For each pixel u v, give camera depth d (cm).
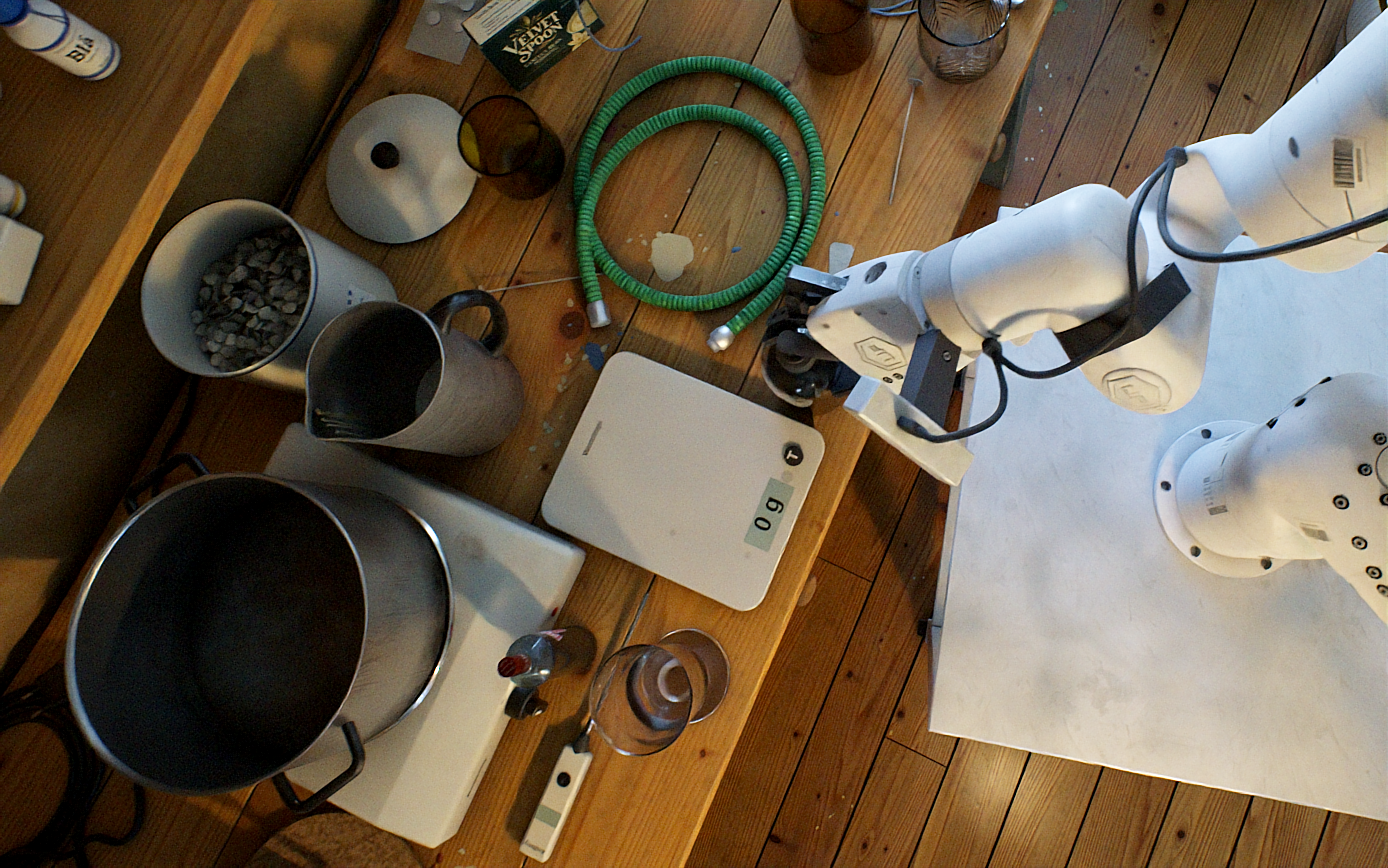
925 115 99.5
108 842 92.3
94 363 92.6
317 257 87.3
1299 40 191.2
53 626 97.4
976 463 88.9
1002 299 64.1
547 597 88.9
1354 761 82.0
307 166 103.6
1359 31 174.1
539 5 95.6
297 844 90.7
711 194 99.9
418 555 84.4
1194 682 84.1
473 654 87.6
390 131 101.6
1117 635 85.3
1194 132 189.7
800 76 101.4
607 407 94.9
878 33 101.5
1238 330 89.1
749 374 96.1
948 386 67.5
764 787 174.7
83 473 96.3
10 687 96.6
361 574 74.7
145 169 66.2
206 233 90.3
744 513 91.9
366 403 89.7
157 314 87.7
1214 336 89.2
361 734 80.8
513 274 100.3
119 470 100.2
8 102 67.9
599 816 89.9
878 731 174.8
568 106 102.9
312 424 81.7
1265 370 88.3
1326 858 165.4
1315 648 83.8
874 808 172.6
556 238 100.4
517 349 98.6
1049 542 87.1
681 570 91.5
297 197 103.6
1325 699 83.0
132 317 94.5
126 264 66.6
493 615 88.1
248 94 96.9
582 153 100.2
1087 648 85.3
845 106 100.4
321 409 83.0
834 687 176.7
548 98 103.3
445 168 100.7
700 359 96.8
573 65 103.7
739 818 174.2
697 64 101.0
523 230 100.8
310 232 89.5
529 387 97.8
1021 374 63.8
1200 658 84.4
